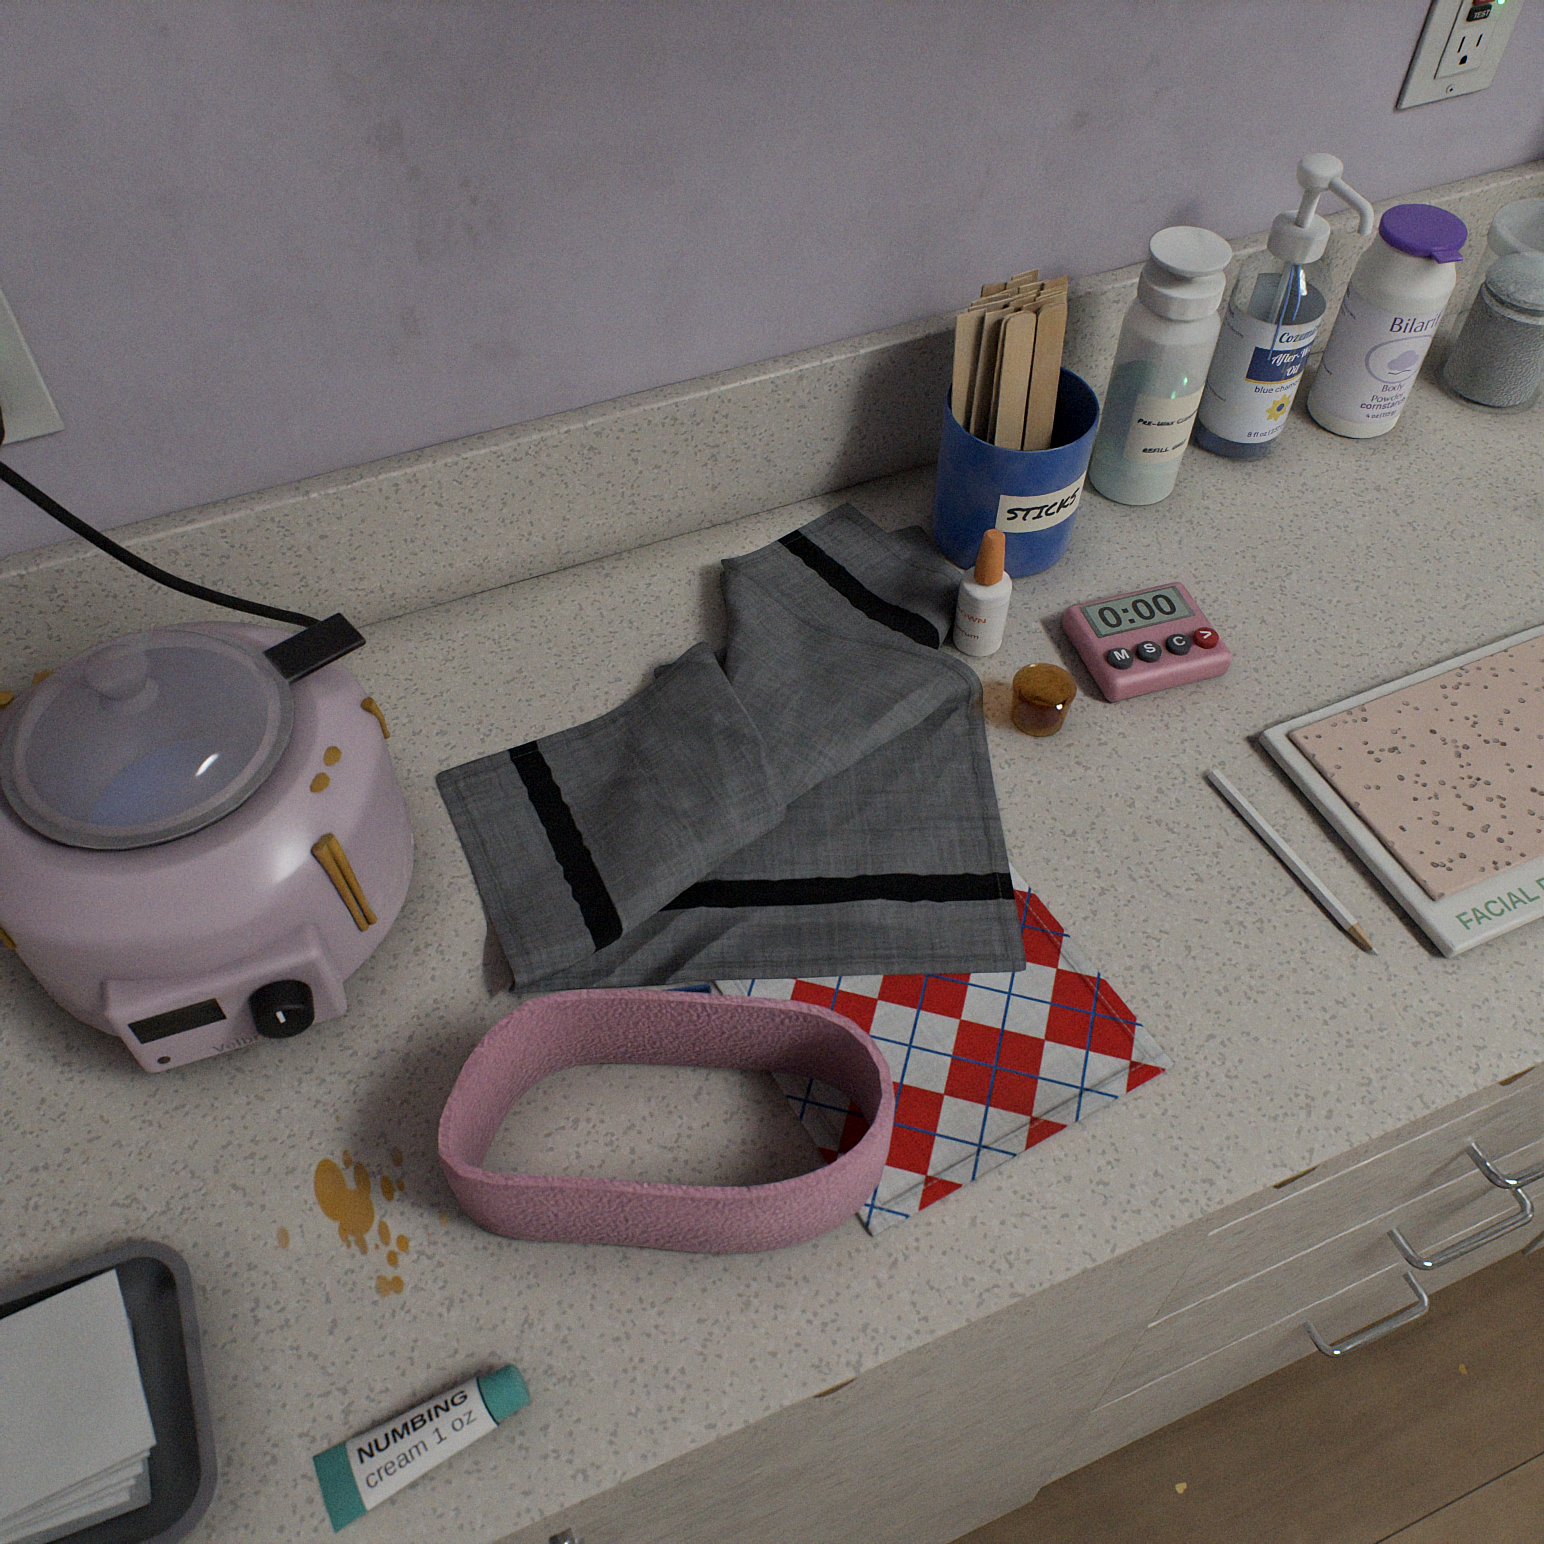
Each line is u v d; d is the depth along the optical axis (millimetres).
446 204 673
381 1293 584
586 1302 582
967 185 785
